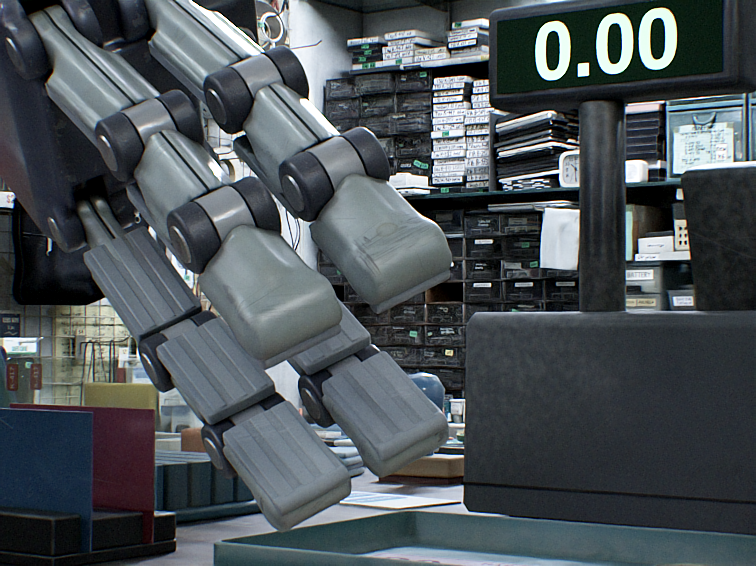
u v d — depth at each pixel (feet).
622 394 2.409
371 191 1.155
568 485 2.458
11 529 2.055
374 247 1.129
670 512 2.358
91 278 11.374
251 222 1.134
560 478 2.467
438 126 13.685
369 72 14.049
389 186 1.172
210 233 1.122
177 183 1.159
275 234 1.140
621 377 2.410
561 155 12.636
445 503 2.778
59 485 2.085
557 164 12.824
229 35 1.279
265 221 1.139
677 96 2.477
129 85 1.236
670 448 2.361
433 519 2.204
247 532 2.398
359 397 1.299
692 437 2.341
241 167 13.597
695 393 2.340
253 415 1.310
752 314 2.303
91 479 2.052
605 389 2.425
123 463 2.174
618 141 2.522
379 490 3.045
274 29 13.488
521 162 13.013
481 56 13.363
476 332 2.562
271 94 1.214
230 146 13.490
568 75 2.538
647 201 13.072
